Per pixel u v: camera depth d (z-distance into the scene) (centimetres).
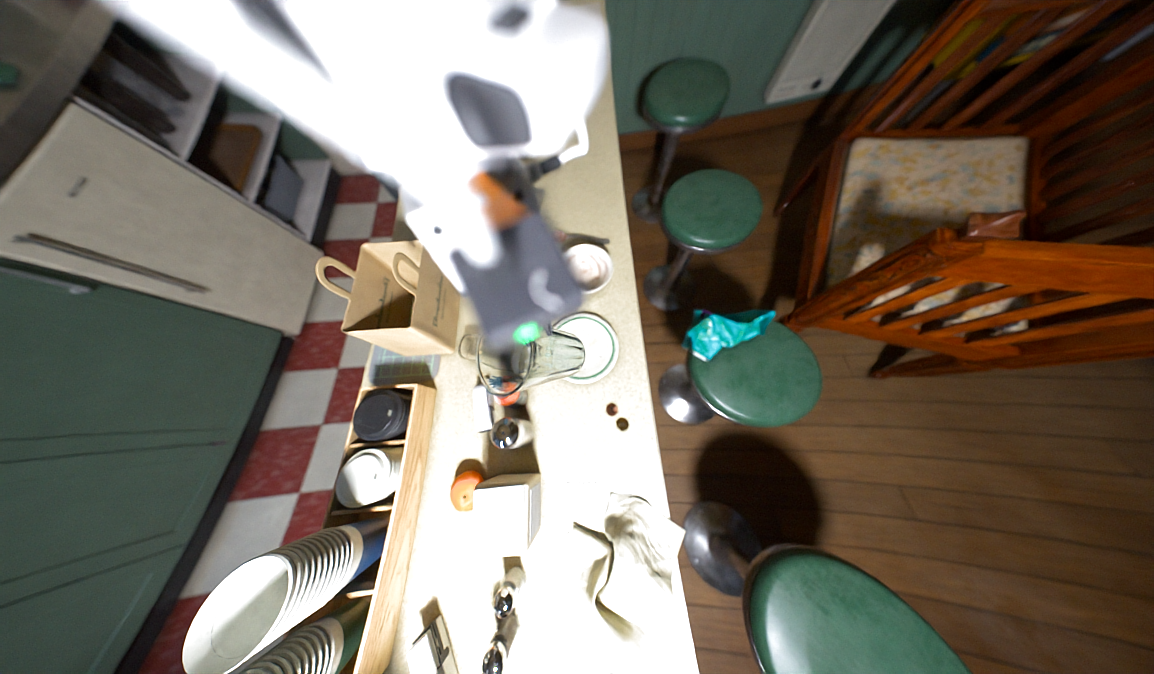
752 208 110.7
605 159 93.7
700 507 136.3
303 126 201.5
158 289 135.8
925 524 131.4
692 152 209.9
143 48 173.6
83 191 125.5
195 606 146.4
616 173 91.3
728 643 123.3
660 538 58.3
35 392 114.8
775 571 76.0
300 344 186.0
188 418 141.0
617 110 191.4
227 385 152.2
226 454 151.2
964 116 131.8
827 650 70.8
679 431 148.5
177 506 139.4
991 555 128.3
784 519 133.8
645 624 54.0
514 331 9.0
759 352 92.1
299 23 10.4
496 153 12.4
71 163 124.8
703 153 208.5
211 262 150.4
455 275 9.5
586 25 12.3
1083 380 145.5
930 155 129.3
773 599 74.0
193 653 41.6
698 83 134.3
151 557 134.5
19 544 114.4
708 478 140.7
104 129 132.2
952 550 128.9
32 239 113.7
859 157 133.4
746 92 188.5
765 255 177.5
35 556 116.5
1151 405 141.9
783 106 197.7
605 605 54.3
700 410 148.8
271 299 170.9
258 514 155.5
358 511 58.0
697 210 112.3
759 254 178.1
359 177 231.3
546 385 70.6
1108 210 168.7
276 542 150.5
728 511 134.9
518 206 11.0
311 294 192.1
